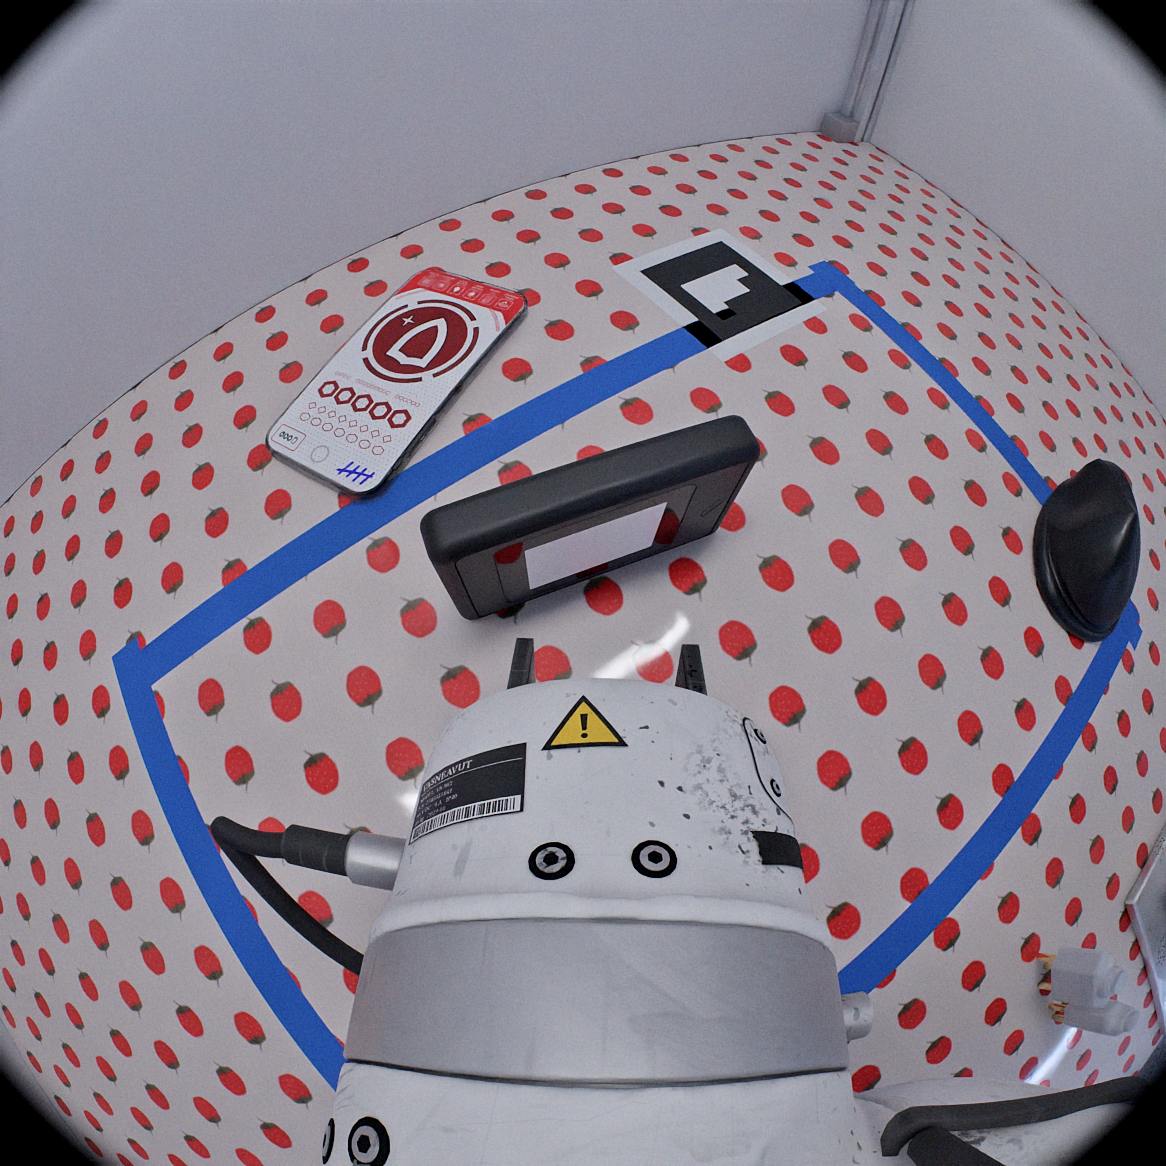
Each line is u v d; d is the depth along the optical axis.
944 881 0.186
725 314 0.297
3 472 0.230
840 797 0.202
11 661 0.205
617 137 0.345
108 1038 0.133
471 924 0.058
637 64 0.288
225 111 0.179
